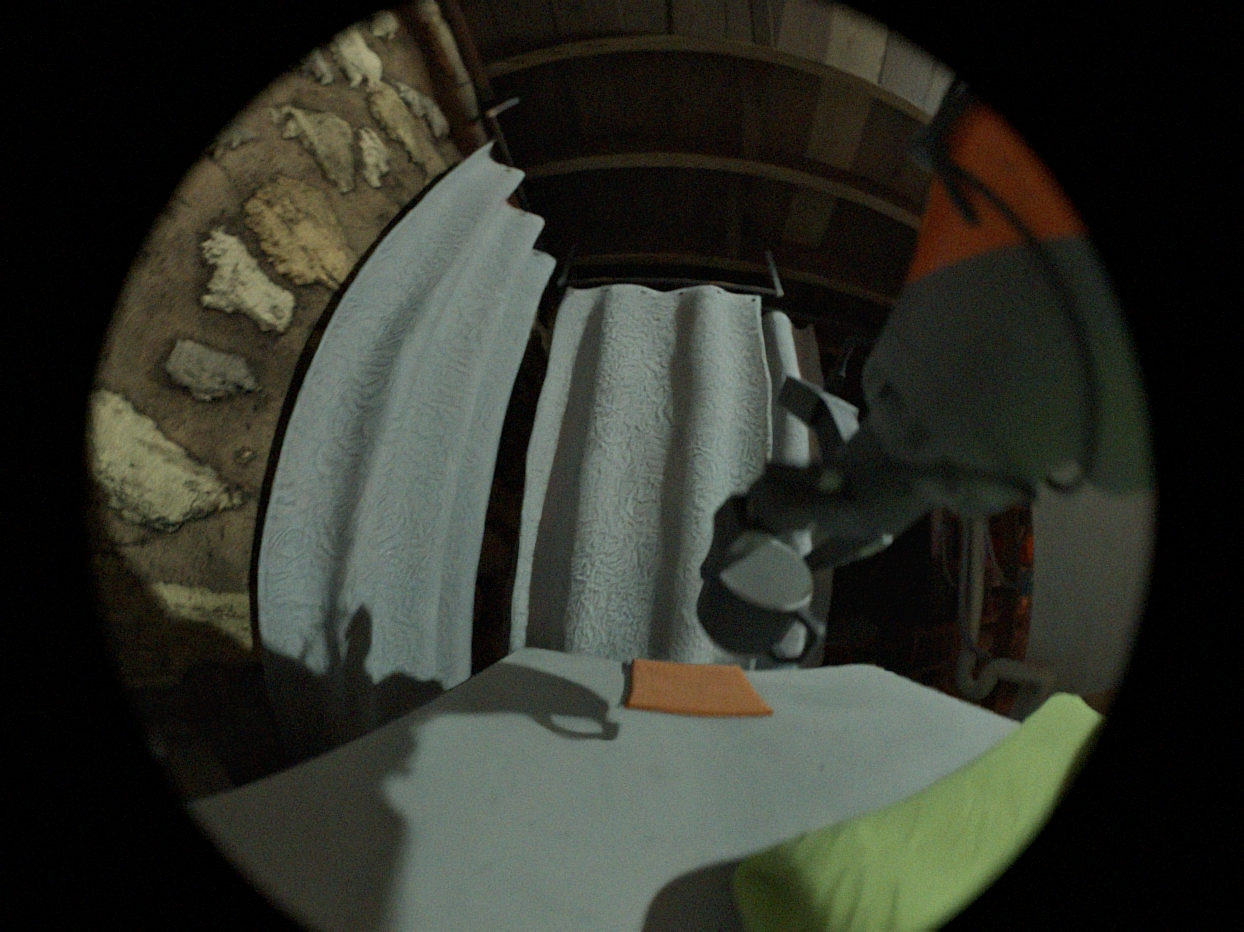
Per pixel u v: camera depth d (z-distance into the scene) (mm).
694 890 63
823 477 125
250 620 204
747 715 261
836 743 181
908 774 104
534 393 1212
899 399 86
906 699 222
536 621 711
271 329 208
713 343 757
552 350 811
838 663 1397
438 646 561
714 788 151
